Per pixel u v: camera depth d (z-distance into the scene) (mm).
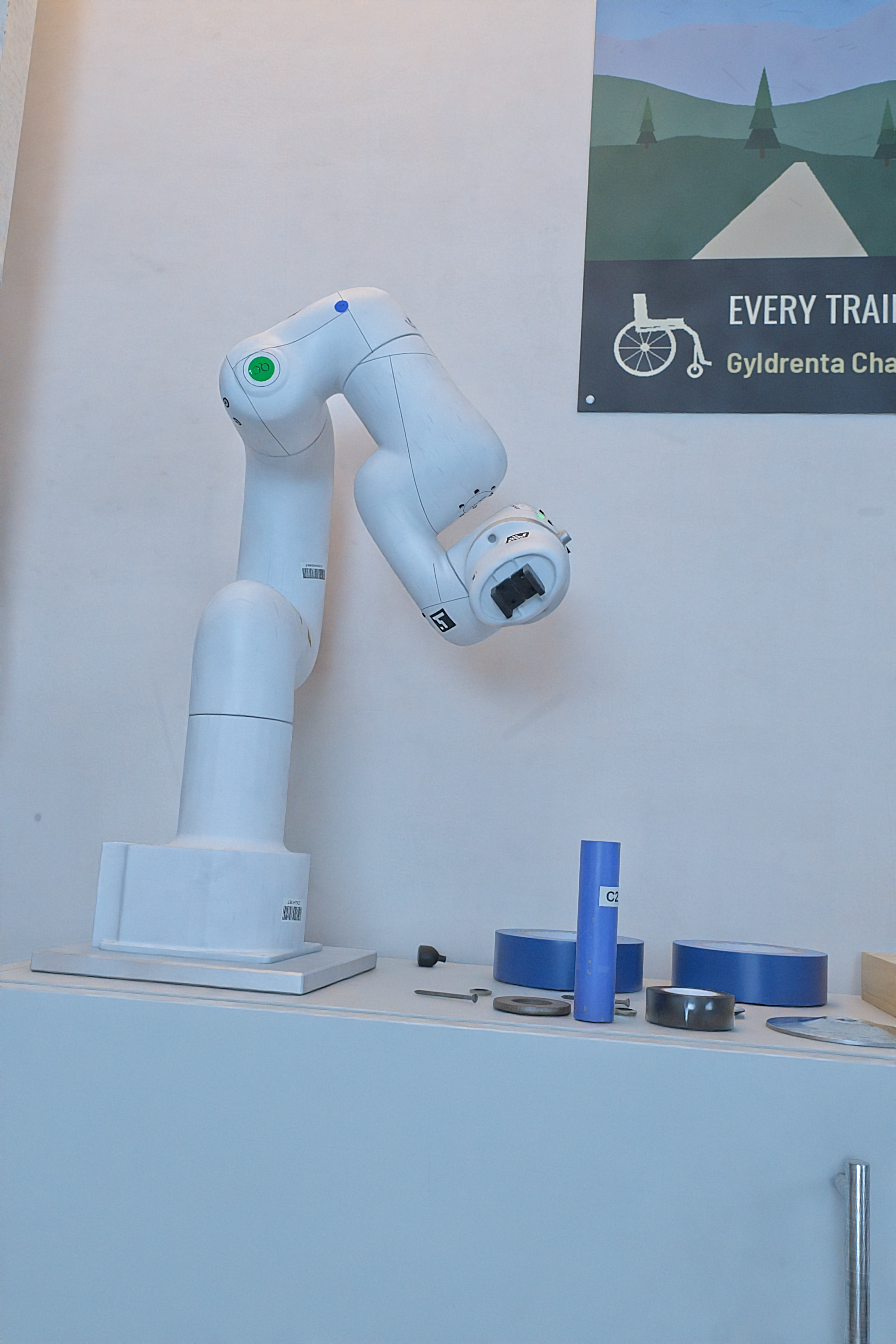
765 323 1060
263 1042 672
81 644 1107
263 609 844
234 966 743
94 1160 675
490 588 772
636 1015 737
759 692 1008
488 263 1113
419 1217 644
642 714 1020
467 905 1014
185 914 787
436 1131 650
